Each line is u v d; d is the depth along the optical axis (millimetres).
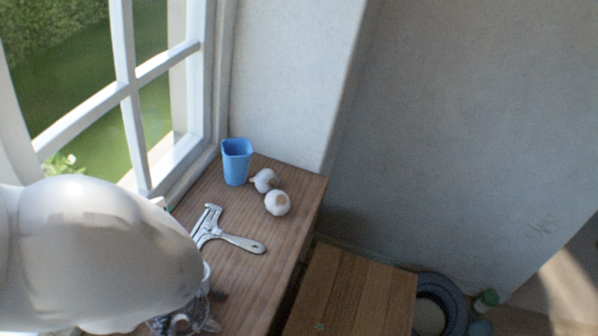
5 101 238
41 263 110
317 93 695
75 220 122
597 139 970
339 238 1805
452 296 1561
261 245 635
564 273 1963
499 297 1685
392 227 1627
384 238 1694
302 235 677
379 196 1531
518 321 1634
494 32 928
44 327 123
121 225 144
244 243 631
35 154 300
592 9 722
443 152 1279
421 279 1613
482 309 1612
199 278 235
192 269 221
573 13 765
